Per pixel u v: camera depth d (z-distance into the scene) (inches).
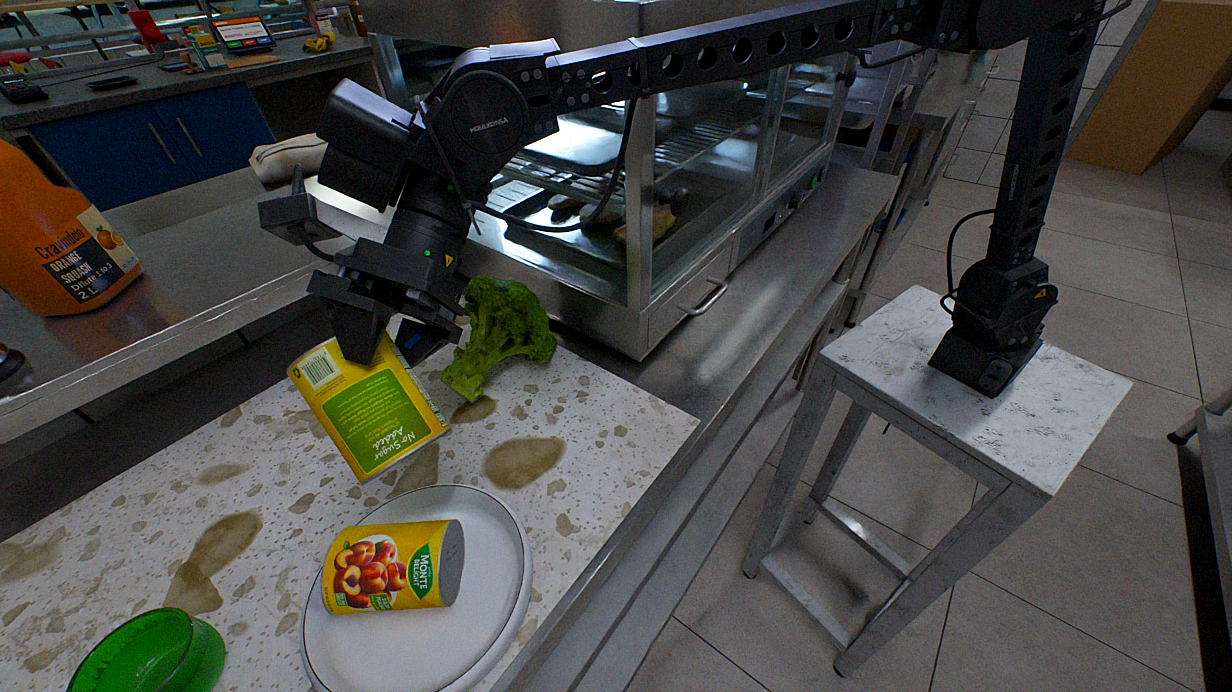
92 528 20.96
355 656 16.72
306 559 19.67
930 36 14.32
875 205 41.69
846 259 51.24
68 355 22.85
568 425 24.47
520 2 18.55
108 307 25.68
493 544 19.56
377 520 19.75
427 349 16.40
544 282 28.43
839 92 38.81
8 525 21.26
